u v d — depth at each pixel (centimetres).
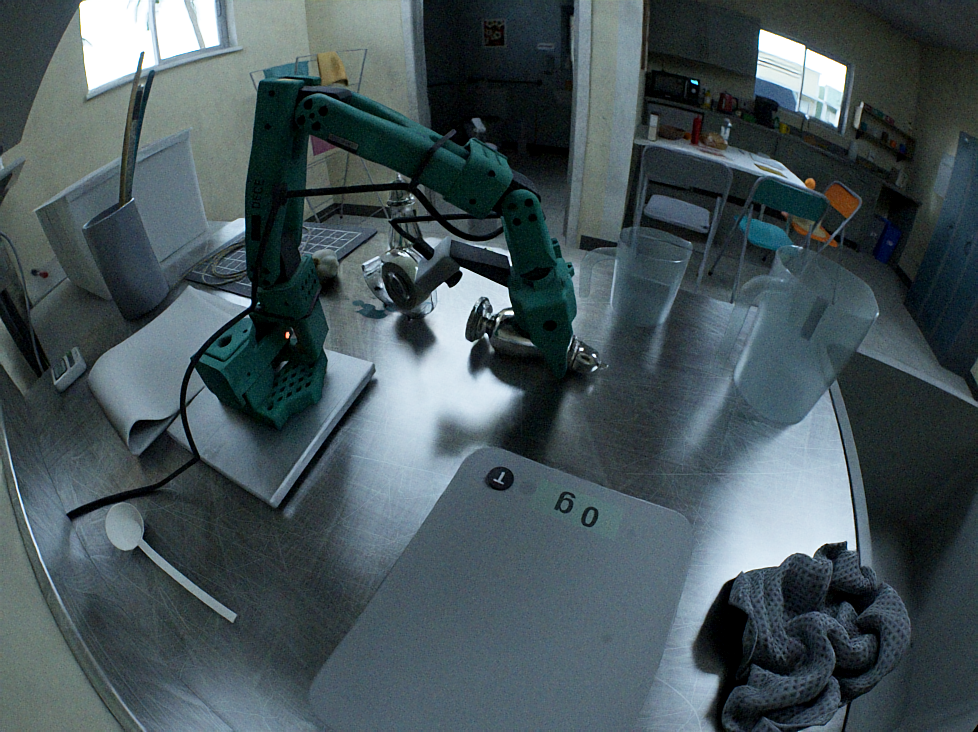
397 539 24.3
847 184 237.3
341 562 22.9
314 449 28.6
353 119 18.0
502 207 22.7
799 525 21.7
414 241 29.8
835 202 169.8
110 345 41.6
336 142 18.8
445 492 25.1
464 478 25.9
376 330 40.8
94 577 17.1
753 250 247.0
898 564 36.2
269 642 18.2
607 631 17.6
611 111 174.1
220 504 25.5
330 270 46.2
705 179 149.7
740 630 17.1
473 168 20.7
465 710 14.7
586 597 19.3
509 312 34.8
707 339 38.3
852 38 160.4
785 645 13.6
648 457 28.2
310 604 20.5
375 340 39.6
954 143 108.5
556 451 29.3
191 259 59.4
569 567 20.8
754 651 14.5
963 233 108.4
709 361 35.8
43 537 13.6
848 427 27.5
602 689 15.0
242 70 168.7
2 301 44.3
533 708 14.6
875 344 163.8
